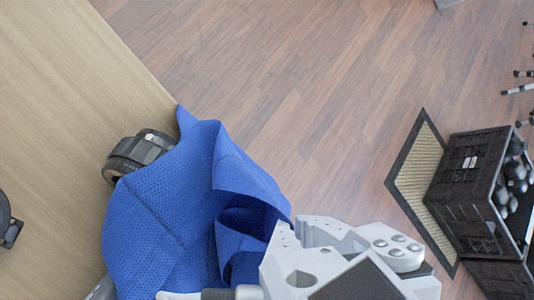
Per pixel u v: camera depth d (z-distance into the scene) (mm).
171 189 291
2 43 299
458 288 2090
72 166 320
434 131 2100
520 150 1913
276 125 1506
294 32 1608
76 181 321
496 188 1836
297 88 1585
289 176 1516
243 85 1441
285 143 1522
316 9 1694
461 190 1861
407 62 2028
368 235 201
